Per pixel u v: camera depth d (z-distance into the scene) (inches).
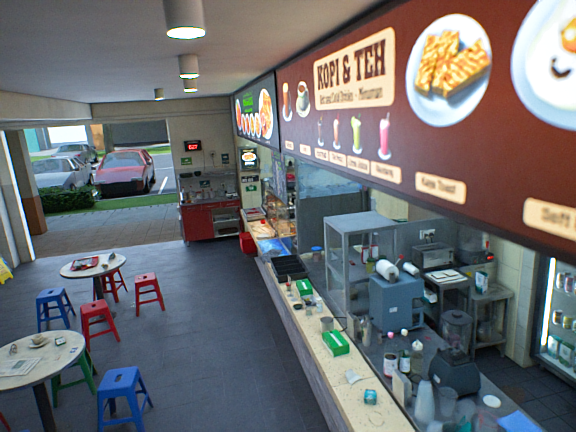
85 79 129.44
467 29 40.20
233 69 127.90
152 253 289.28
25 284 246.68
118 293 225.04
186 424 125.41
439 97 46.08
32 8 49.29
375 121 63.01
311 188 318.71
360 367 96.40
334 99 79.77
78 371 155.97
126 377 122.86
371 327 101.86
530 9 32.70
